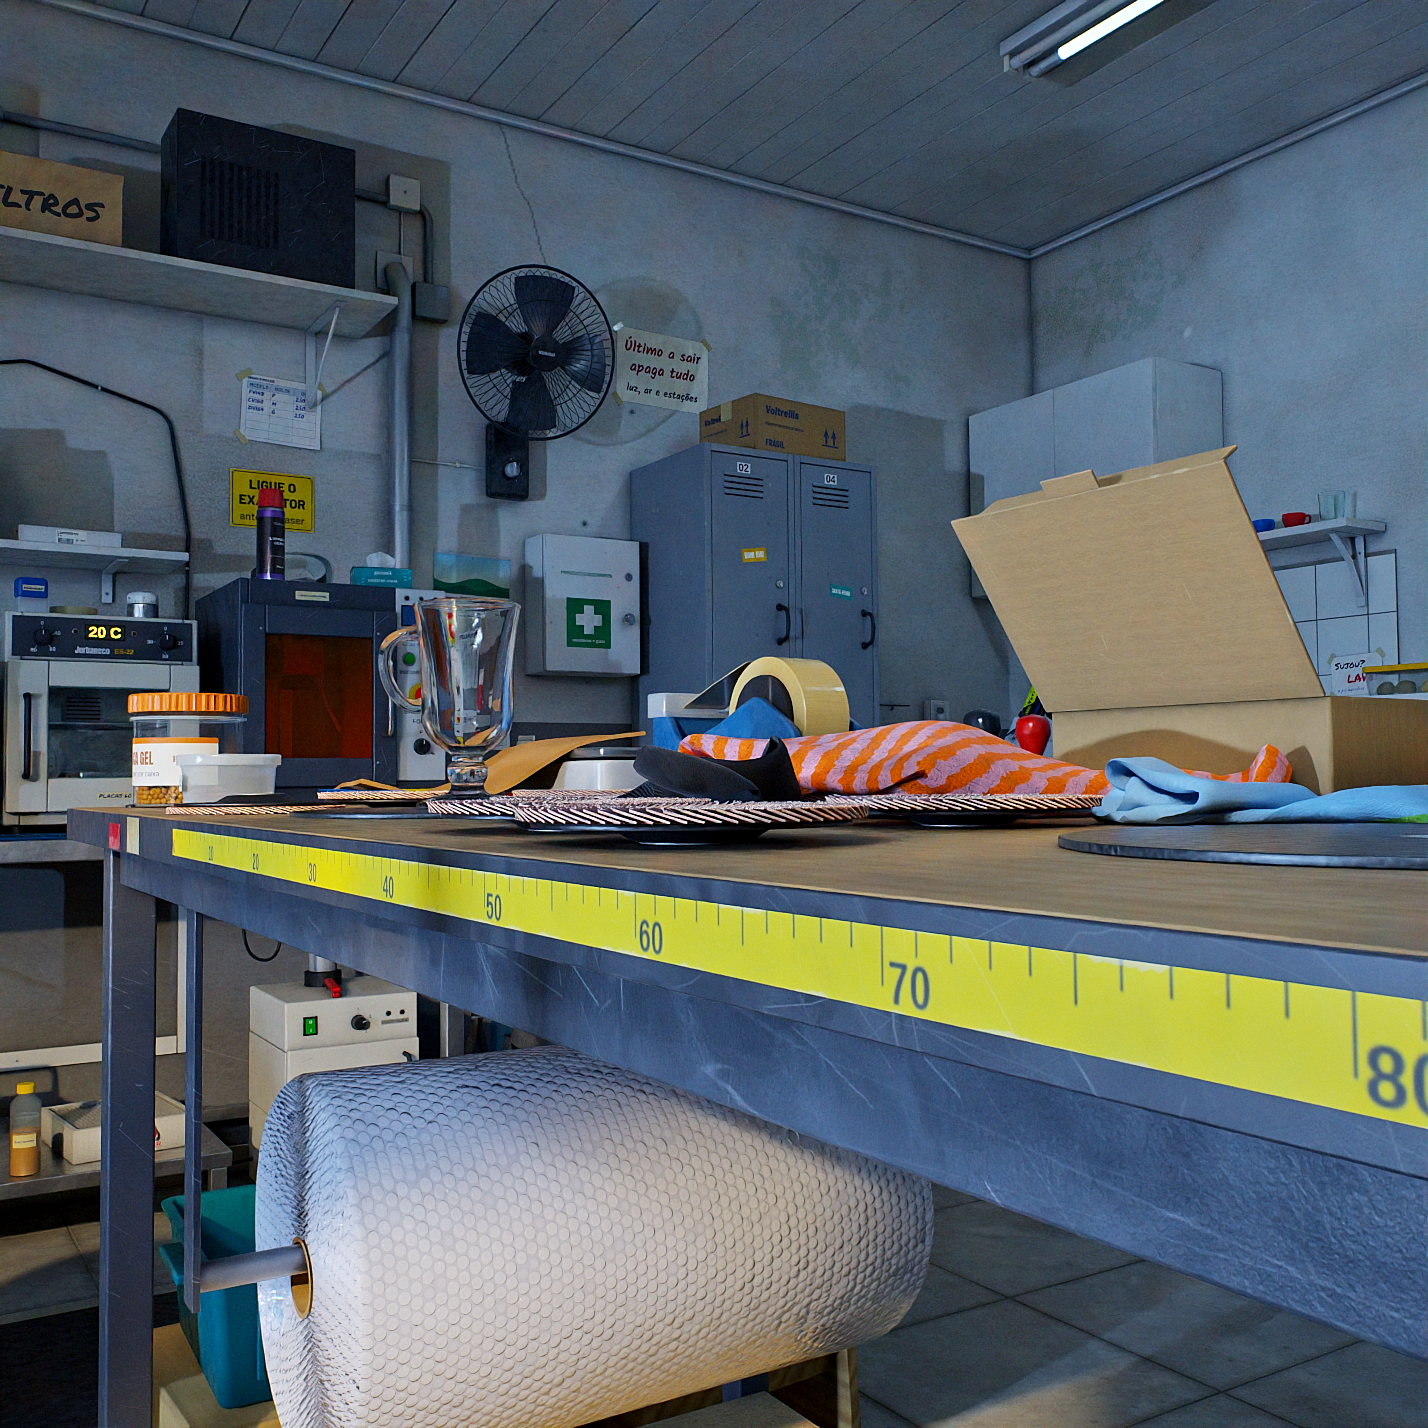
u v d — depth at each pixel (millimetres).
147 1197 1245
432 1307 958
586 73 3520
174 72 3293
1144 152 3993
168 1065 3197
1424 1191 213
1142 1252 259
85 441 3158
